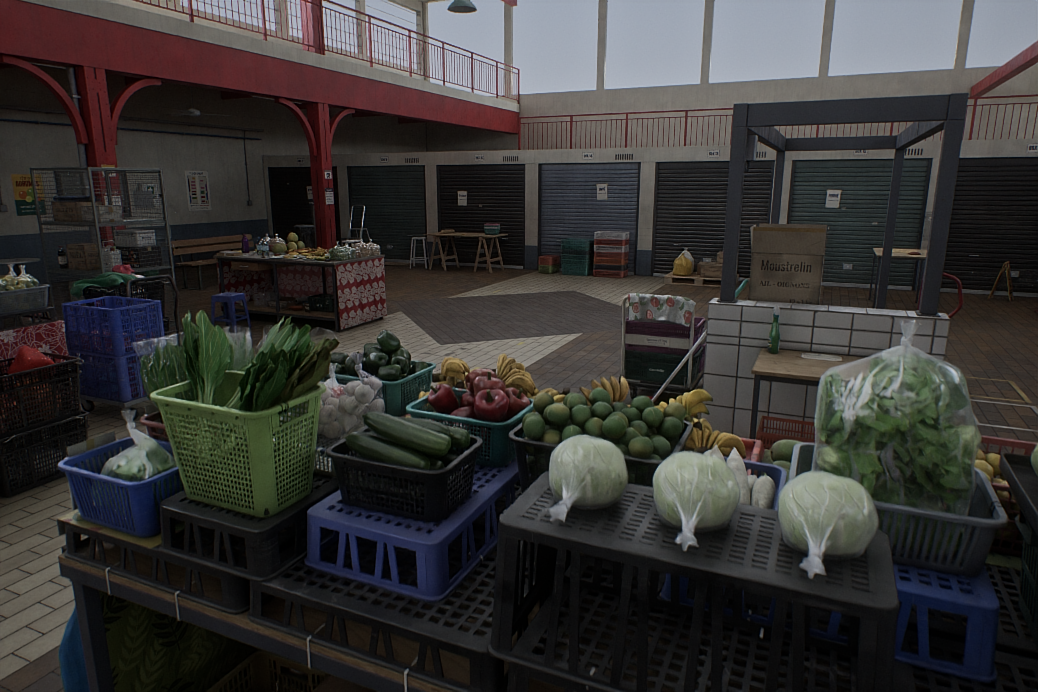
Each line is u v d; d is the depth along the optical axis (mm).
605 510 1193
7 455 3879
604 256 13297
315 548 1456
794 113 3818
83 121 9400
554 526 1130
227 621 1467
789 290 4173
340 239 16215
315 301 8637
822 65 17886
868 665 932
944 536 1189
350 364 2379
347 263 8281
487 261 13667
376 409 1774
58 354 4289
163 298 6223
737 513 1175
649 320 5460
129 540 1576
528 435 1485
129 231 7917
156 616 1989
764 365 3684
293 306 8785
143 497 1546
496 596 1174
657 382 5538
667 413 1522
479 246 13671
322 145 13551
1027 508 1152
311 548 1461
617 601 1347
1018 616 1302
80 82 9263
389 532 1371
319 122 13413
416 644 1365
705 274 11973
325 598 1356
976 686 1119
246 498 1449
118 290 5772
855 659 1182
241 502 1460
